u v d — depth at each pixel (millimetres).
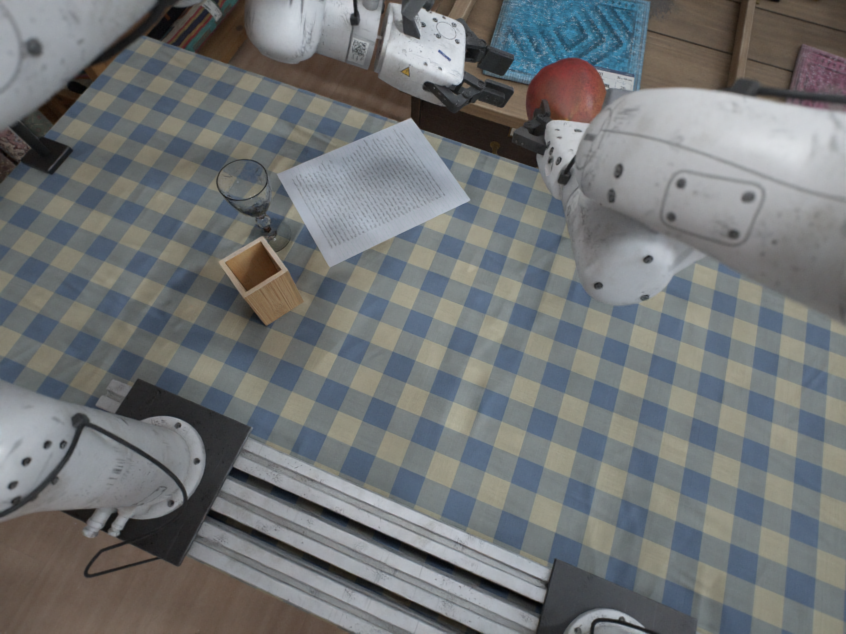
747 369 718
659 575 608
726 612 595
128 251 756
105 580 1241
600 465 657
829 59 922
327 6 498
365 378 691
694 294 763
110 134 842
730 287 771
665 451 667
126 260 749
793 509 644
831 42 956
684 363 718
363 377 692
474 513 628
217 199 799
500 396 689
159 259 752
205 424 614
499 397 688
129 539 536
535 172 844
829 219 187
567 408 686
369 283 750
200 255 758
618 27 929
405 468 646
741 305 759
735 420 688
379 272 758
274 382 684
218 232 775
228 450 603
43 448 334
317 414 669
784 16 981
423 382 692
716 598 600
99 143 834
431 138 865
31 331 700
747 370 718
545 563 608
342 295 740
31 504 348
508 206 815
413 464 648
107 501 457
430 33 546
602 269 363
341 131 864
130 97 876
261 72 1938
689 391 702
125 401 621
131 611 1217
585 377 704
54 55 194
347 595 552
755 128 215
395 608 554
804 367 723
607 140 294
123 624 1206
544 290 756
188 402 624
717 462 664
